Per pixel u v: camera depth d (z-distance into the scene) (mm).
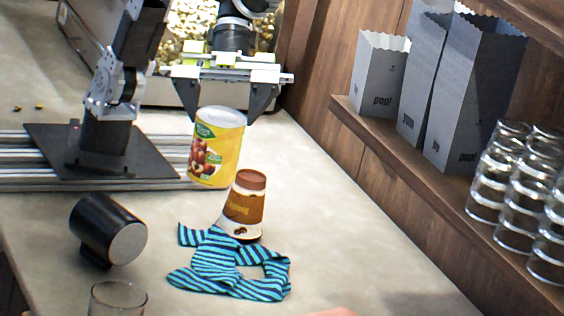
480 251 1781
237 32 1983
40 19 3091
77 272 2018
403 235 2462
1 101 2570
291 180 2571
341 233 2399
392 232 2462
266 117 2864
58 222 2156
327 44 2794
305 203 2484
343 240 2373
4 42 2884
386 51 2088
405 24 2532
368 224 2468
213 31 1999
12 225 2106
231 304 2048
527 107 2182
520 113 2197
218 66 1960
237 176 2241
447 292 2283
